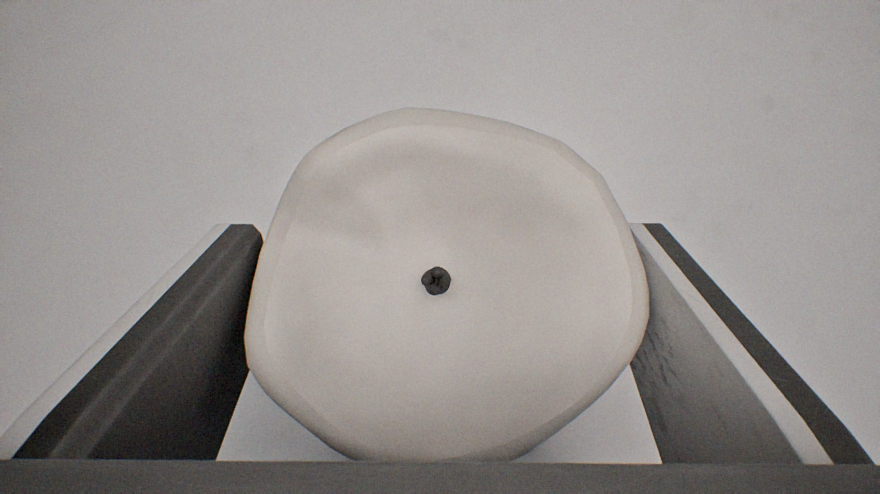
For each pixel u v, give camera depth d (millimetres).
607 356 79
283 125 161
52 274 158
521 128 88
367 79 162
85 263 158
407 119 88
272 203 159
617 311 78
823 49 159
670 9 162
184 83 164
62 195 161
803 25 160
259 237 95
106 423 53
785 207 154
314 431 81
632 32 161
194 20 166
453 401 85
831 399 147
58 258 158
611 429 148
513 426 84
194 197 159
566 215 81
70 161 162
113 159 162
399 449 81
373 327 86
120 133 163
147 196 160
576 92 160
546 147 83
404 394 83
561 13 163
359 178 87
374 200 88
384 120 88
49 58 166
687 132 157
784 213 154
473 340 86
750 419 55
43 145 163
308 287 86
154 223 159
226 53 165
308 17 165
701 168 156
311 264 89
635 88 159
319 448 150
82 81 165
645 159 157
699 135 157
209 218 159
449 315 88
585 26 162
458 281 89
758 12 161
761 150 156
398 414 82
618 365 79
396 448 81
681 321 72
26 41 167
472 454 83
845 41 159
